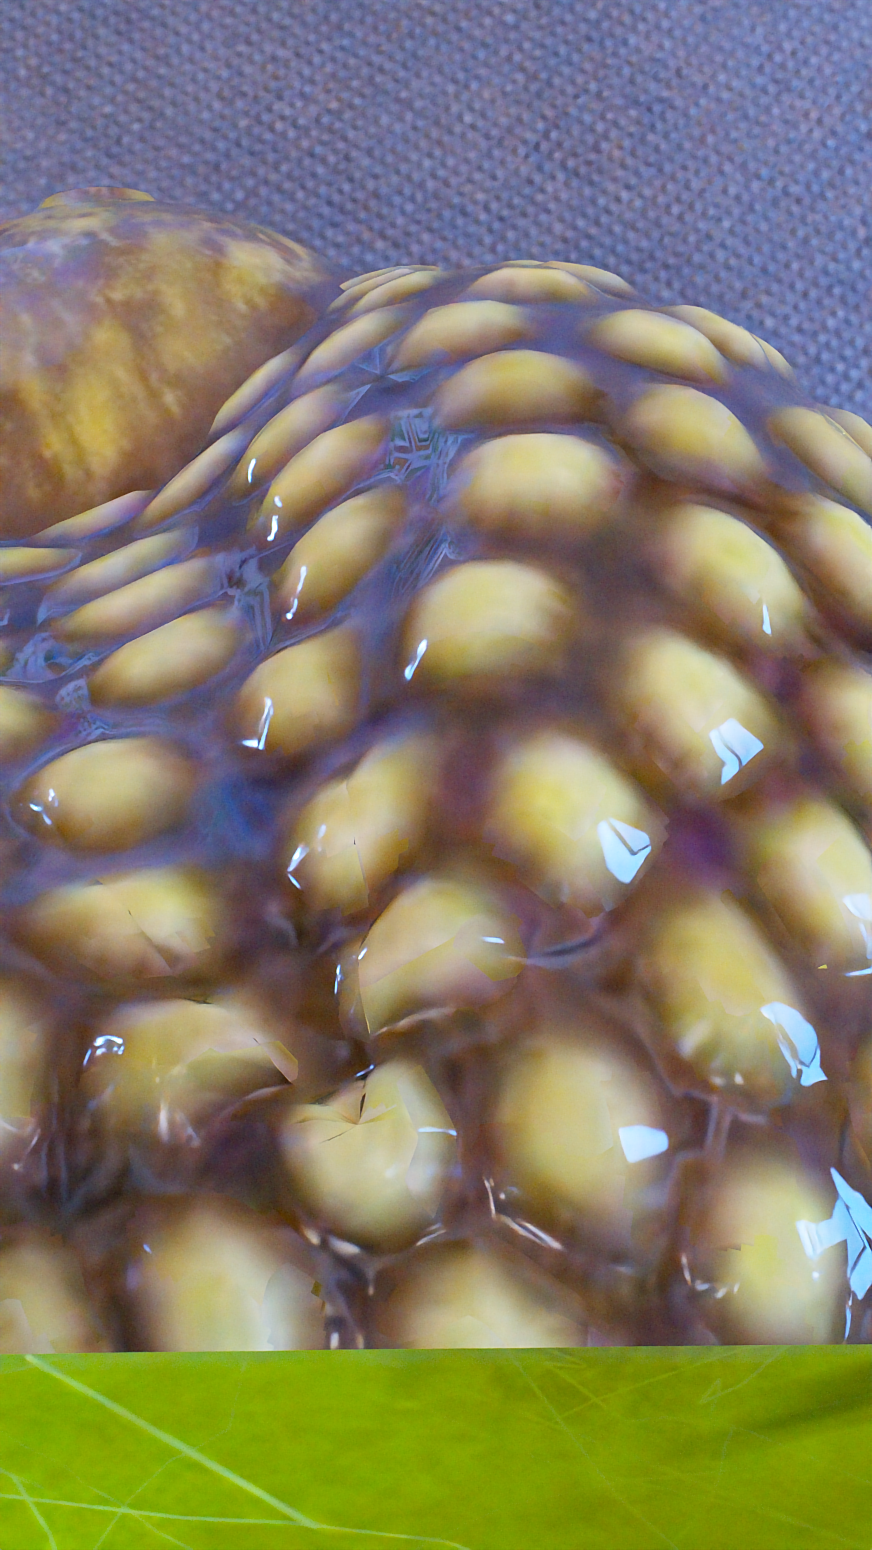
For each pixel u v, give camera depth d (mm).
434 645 157
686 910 149
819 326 247
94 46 259
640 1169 143
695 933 148
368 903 149
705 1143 144
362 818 151
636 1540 68
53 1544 67
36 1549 67
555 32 258
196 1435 72
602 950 148
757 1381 75
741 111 255
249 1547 67
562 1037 145
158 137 256
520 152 254
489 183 253
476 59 257
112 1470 70
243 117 256
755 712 156
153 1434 72
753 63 256
